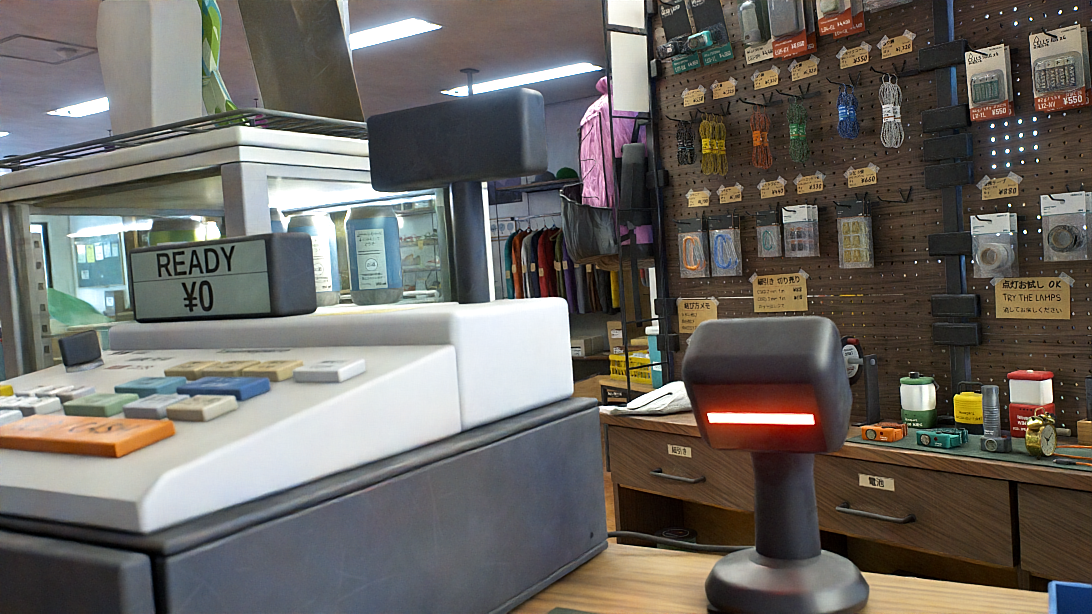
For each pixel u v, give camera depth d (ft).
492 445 1.707
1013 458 4.844
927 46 5.880
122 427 1.361
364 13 15.546
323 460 1.410
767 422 1.621
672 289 7.810
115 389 1.679
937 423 5.978
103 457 1.300
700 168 7.454
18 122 22.963
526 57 19.667
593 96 24.849
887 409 6.313
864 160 6.294
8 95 19.891
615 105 7.433
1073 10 5.199
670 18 7.363
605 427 16.282
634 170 7.766
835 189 6.490
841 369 1.606
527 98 1.915
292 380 1.607
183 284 2.164
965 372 5.825
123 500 1.165
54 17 14.605
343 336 1.855
